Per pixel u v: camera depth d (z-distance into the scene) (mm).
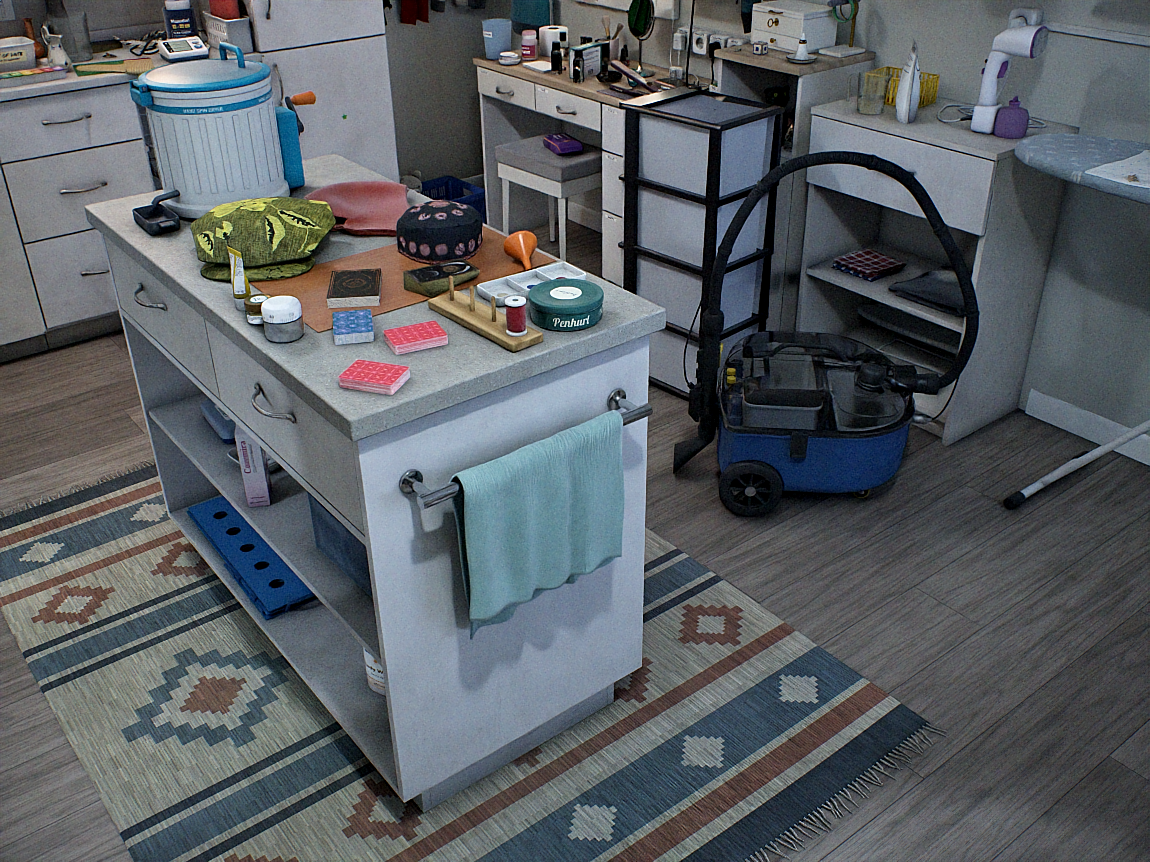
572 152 4227
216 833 2071
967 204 2908
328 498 1809
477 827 2075
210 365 2098
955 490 3043
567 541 1875
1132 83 2850
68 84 3530
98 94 3609
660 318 1899
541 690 2133
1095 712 2315
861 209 3519
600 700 2321
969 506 2975
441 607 1872
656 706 2341
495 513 1735
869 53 3409
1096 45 2891
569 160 4187
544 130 4715
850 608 2616
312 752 2242
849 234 3532
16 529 2934
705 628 2554
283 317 1777
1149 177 2478
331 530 2068
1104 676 2407
